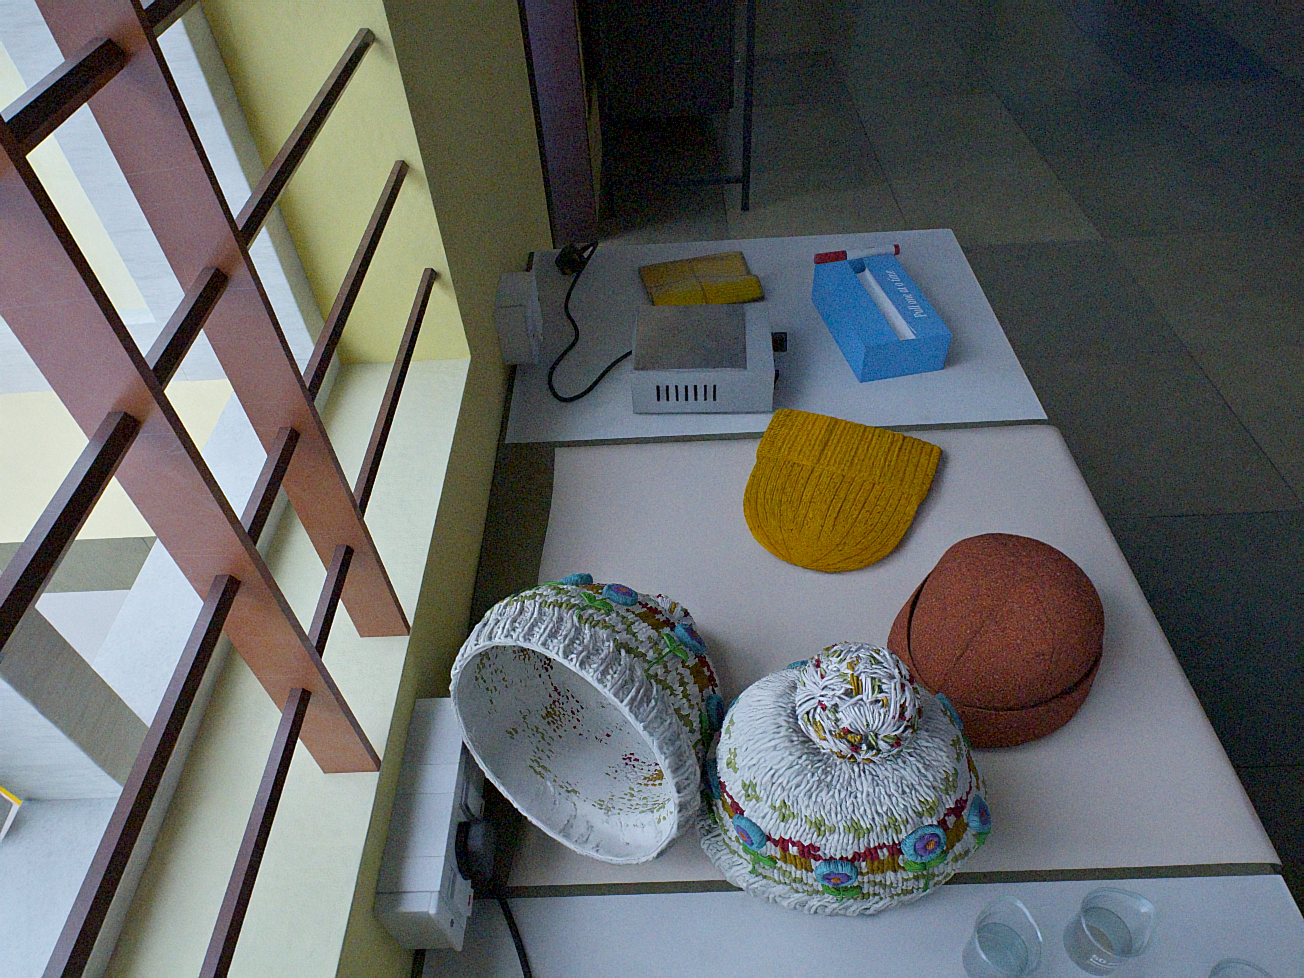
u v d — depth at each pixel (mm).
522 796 689
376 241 714
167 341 416
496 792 775
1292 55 3711
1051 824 729
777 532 946
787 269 1352
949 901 690
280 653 517
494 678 743
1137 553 1870
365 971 583
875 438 1031
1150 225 2806
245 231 493
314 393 576
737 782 616
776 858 630
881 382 1147
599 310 1300
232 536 440
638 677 642
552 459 1077
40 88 340
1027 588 745
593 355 1222
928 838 588
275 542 793
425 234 865
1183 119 3334
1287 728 1572
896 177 3124
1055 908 682
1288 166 3032
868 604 898
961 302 1266
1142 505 1966
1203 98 3456
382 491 832
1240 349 2339
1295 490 1974
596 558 960
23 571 316
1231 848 706
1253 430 2117
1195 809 730
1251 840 711
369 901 596
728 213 3003
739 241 1419
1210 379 2259
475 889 717
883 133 3383
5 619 305
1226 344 2357
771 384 1073
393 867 619
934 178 3104
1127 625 861
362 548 631
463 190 976
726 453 1068
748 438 1085
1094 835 721
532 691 772
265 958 544
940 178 3102
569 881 717
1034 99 3532
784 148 3336
